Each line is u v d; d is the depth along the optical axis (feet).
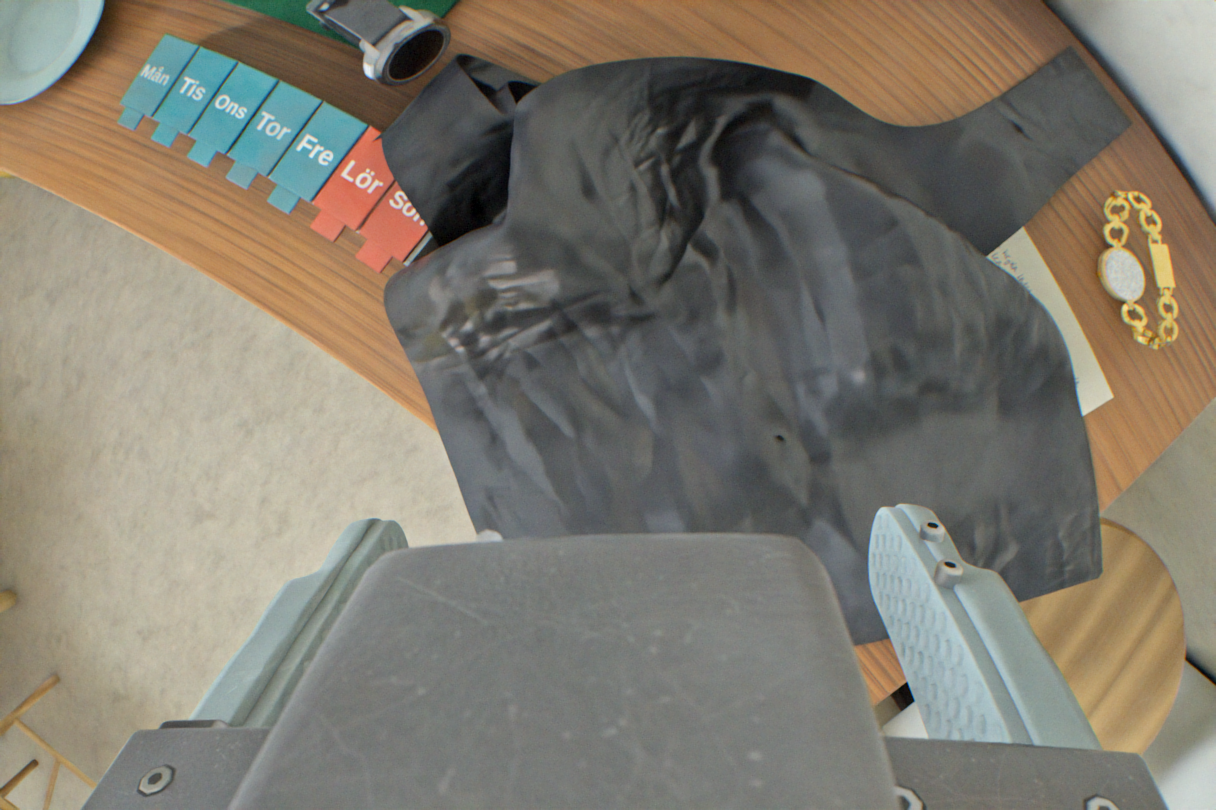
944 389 0.765
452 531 3.938
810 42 0.504
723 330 0.852
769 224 0.697
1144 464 0.692
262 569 4.416
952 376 0.737
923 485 0.874
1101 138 0.387
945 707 0.275
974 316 0.634
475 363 0.985
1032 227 0.557
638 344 0.912
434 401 1.054
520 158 0.647
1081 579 0.862
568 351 0.947
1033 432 0.757
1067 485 0.774
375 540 0.425
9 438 4.239
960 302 0.626
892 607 0.342
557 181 0.666
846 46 0.486
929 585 0.287
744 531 1.014
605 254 0.760
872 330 0.719
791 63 0.542
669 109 0.612
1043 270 0.594
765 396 0.896
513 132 0.671
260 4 0.626
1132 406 0.648
